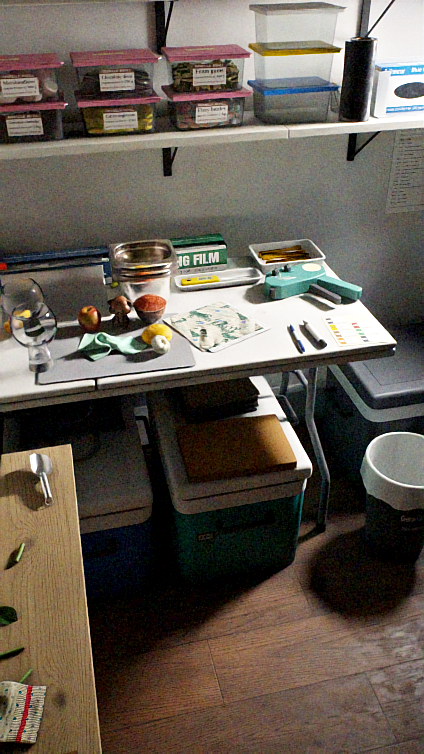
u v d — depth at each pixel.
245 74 1.901
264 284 1.903
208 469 1.774
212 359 1.645
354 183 2.160
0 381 1.577
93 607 1.933
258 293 1.933
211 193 2.068
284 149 2.046
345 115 1.816
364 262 2.331
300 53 1.712
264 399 2.074
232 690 1.719
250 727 1.640
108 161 1.945
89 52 1.710
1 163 1.881
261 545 1.964
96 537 1.788
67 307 1.876
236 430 1.908
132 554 1.858
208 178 2.040
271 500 1.864
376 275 2.371
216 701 1.696
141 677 1.752
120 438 1.924
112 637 1.851
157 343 1.636
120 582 1.913
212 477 1.769
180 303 1.888
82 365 1.621
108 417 1.989
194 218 2.100
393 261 2.356
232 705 1.687
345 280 2.353
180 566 1.980
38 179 1.927
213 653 1.807
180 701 1.697
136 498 1.740
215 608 1.925
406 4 1.898
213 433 1.898
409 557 2.061
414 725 1.640
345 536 2.144
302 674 1.754
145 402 2.442
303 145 2.052
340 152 2.092
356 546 2.109
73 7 1.716
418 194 2.233
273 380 2.522
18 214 1.968
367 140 1.972
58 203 1.978
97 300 1.909
